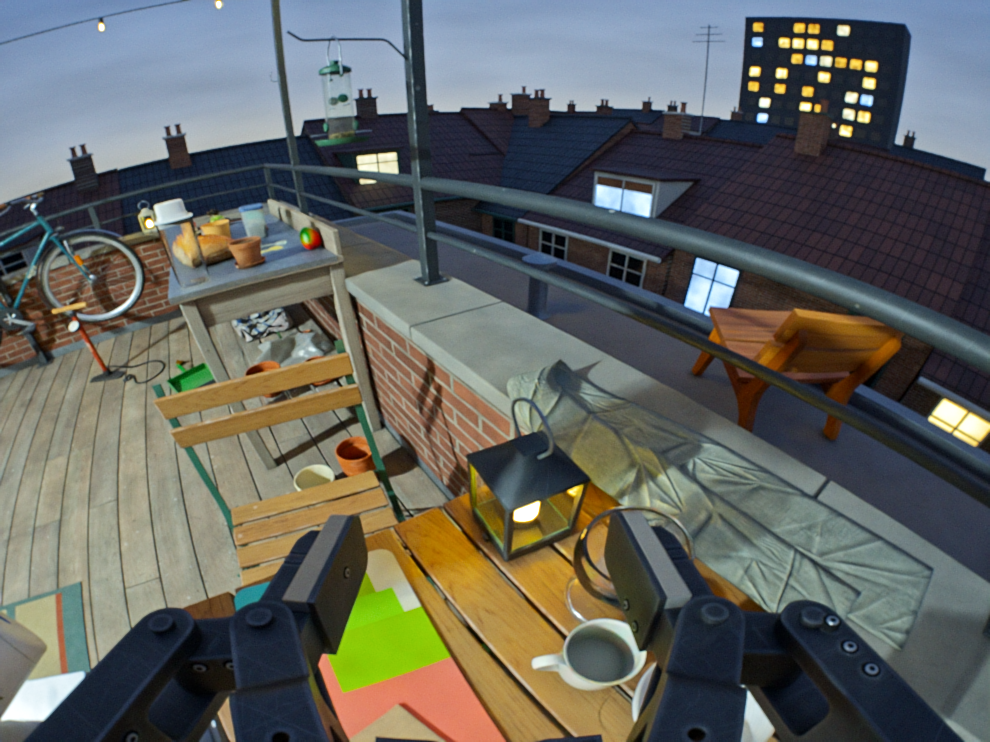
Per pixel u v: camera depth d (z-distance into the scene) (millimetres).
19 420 1788
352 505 909
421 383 1183
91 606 967
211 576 1138
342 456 1430
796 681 57
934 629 300
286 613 66
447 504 605
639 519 99
